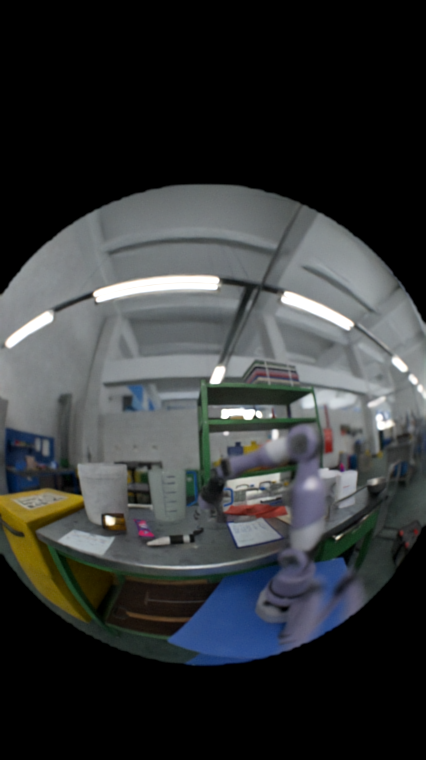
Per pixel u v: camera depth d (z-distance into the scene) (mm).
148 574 315
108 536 451
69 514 595
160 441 4889
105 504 562
